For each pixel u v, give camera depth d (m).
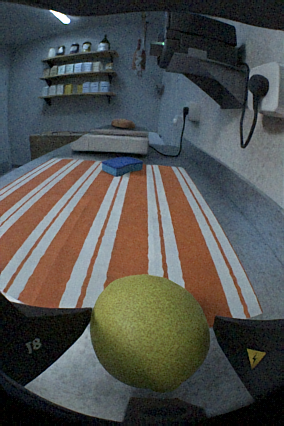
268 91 0.168
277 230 0.168
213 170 0.435
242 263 0.158
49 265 0.144
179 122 0.864
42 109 2.371
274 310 0.081
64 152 0.612
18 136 2.553
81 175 0.399
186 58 0.266
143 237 0.210
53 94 2.081
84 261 0.160
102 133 0.587
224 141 0.408
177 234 0.218
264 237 0.194
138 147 0.597
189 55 0.250
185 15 0.219
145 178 0.411
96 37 1.912
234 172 0.325
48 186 0.322
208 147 0.524
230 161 0.373
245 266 0.152
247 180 0.281
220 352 0.059
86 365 0.052
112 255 0.175
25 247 0.159
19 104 2.323
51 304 0.100
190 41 0.245
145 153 0.604
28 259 0.143
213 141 0.484
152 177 0.421
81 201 0.283
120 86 2.232
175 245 0.197
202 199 0.322
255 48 0.210
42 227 0.202
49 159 0.513
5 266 0.122
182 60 0.282
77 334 0.051
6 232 0.172
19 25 1.213
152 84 2.204
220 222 0.247
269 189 0.221
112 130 0.581
